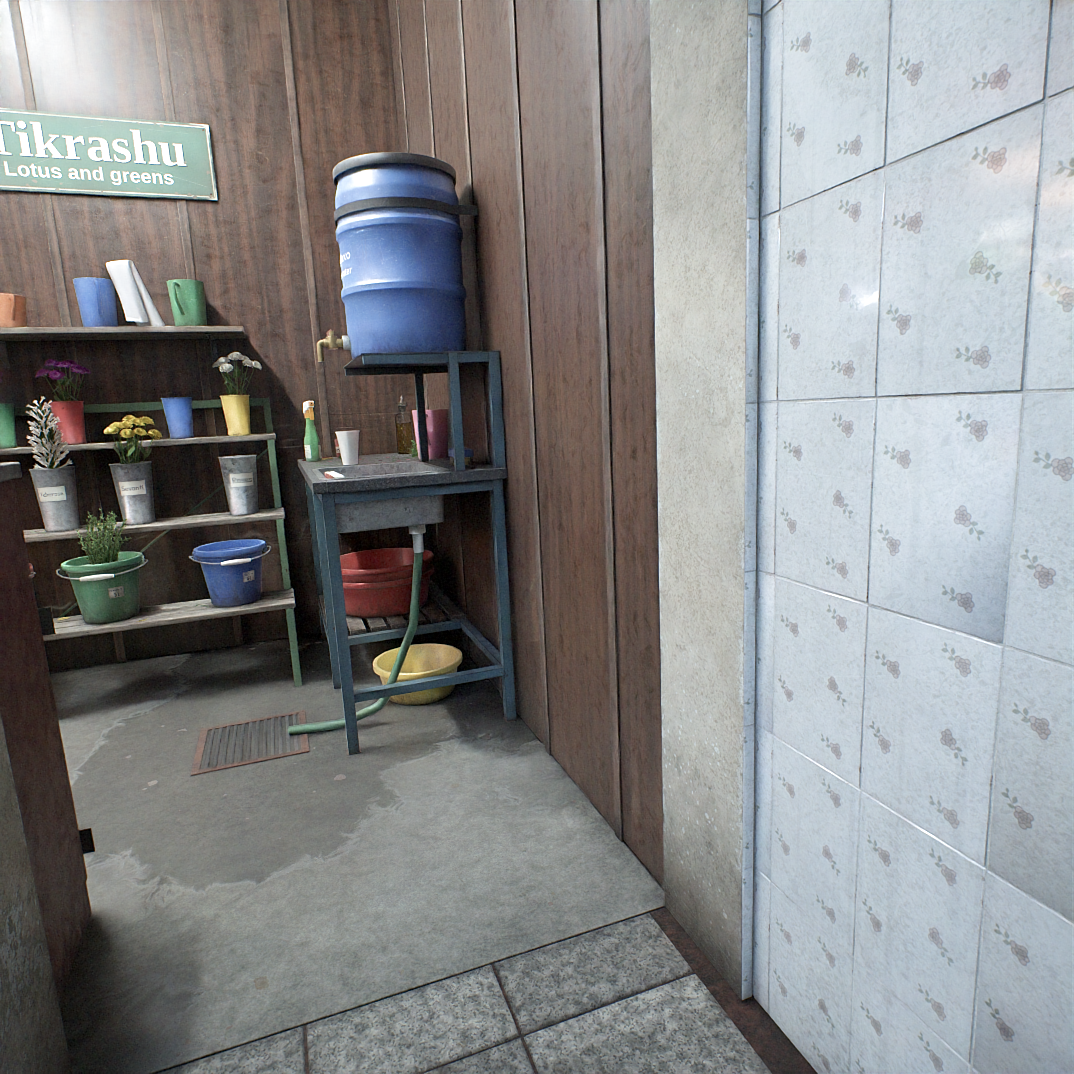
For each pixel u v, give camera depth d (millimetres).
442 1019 1061
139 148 2499
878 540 749
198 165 2570
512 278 1732
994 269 600
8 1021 790
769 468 903
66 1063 940
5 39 2334
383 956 1191
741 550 944
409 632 2034
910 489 704
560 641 1692
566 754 1739
